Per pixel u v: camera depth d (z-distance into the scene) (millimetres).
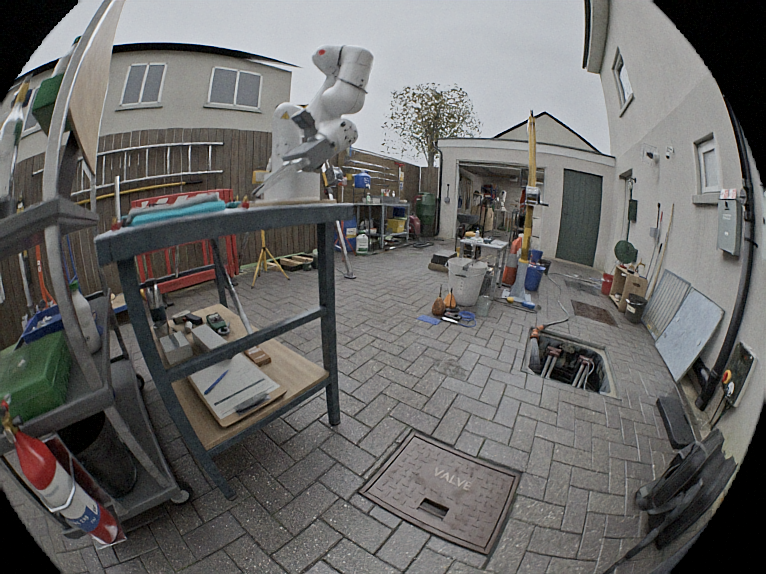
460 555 416
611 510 351
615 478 466
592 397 926
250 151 2677
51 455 118
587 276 3368
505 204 9872
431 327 1731
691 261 905
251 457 741
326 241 680
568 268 3820
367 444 846
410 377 1228
